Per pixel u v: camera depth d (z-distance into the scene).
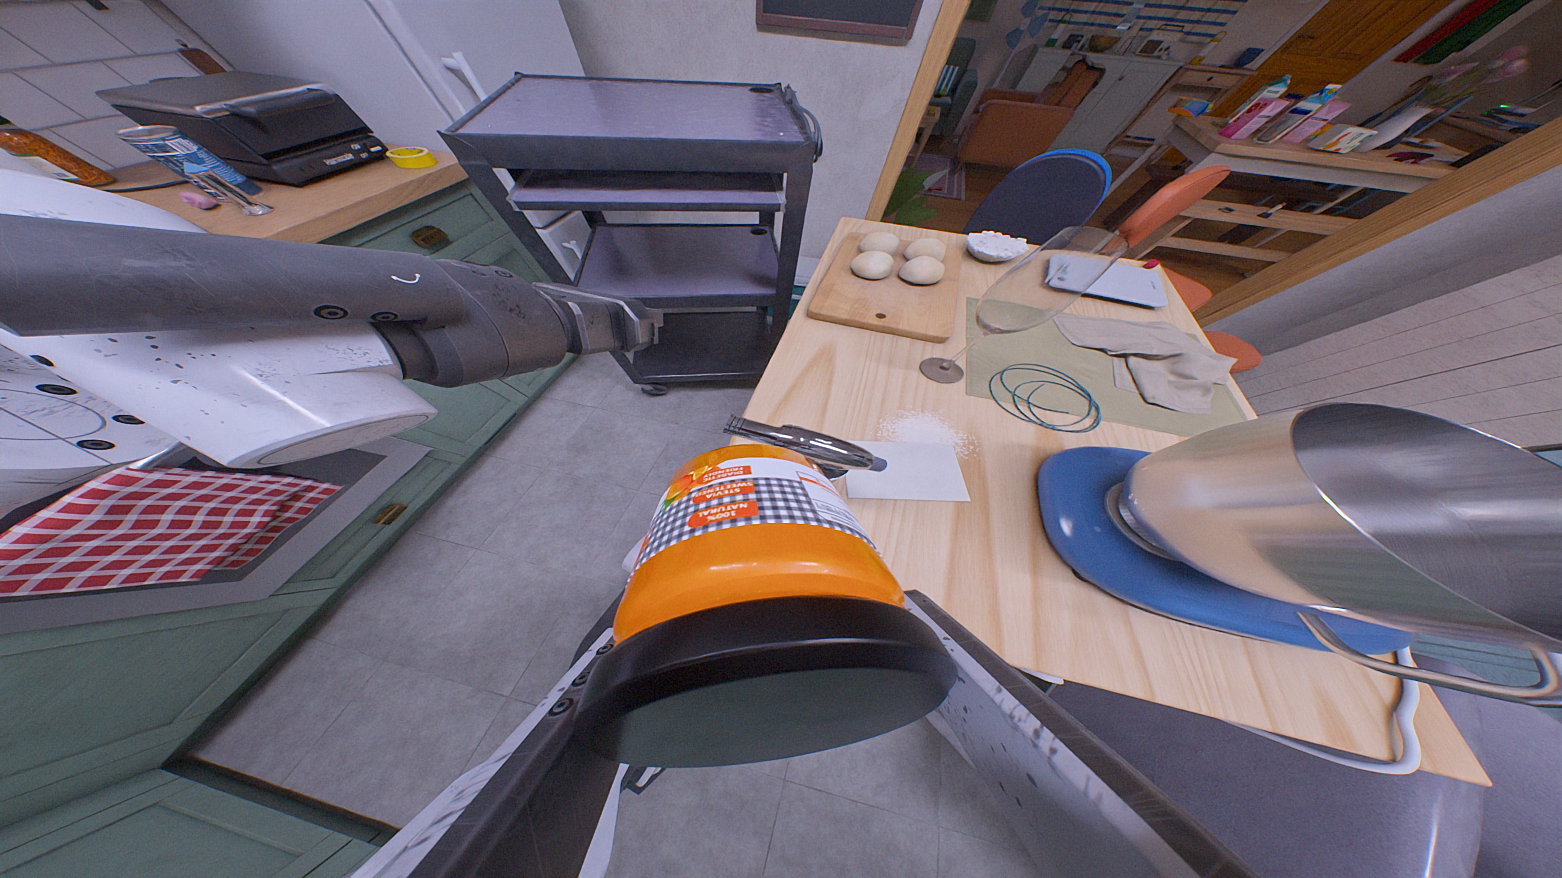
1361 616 0.185
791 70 1.019
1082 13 2.906
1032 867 0.749
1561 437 0.698
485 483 1.205
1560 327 0.739
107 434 0.126
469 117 0.550
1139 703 0.589
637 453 1.304
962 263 0.633
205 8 0.659
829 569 0.052
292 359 0.112
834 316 0.497
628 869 0.721
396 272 0.118
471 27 0.701
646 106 0.640
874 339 0.496
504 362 0.181
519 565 1.055
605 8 0.981
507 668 0.907
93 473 0.123
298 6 0.621
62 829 0.580
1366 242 1.092
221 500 0.617
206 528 0.601
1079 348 0.505
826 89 1.042
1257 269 2.268
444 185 0.789
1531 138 0.868
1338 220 1.906
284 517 0.720
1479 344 0.823
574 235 1.140
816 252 1.623
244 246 0.091
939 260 0.574
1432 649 0.736
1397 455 0.235
